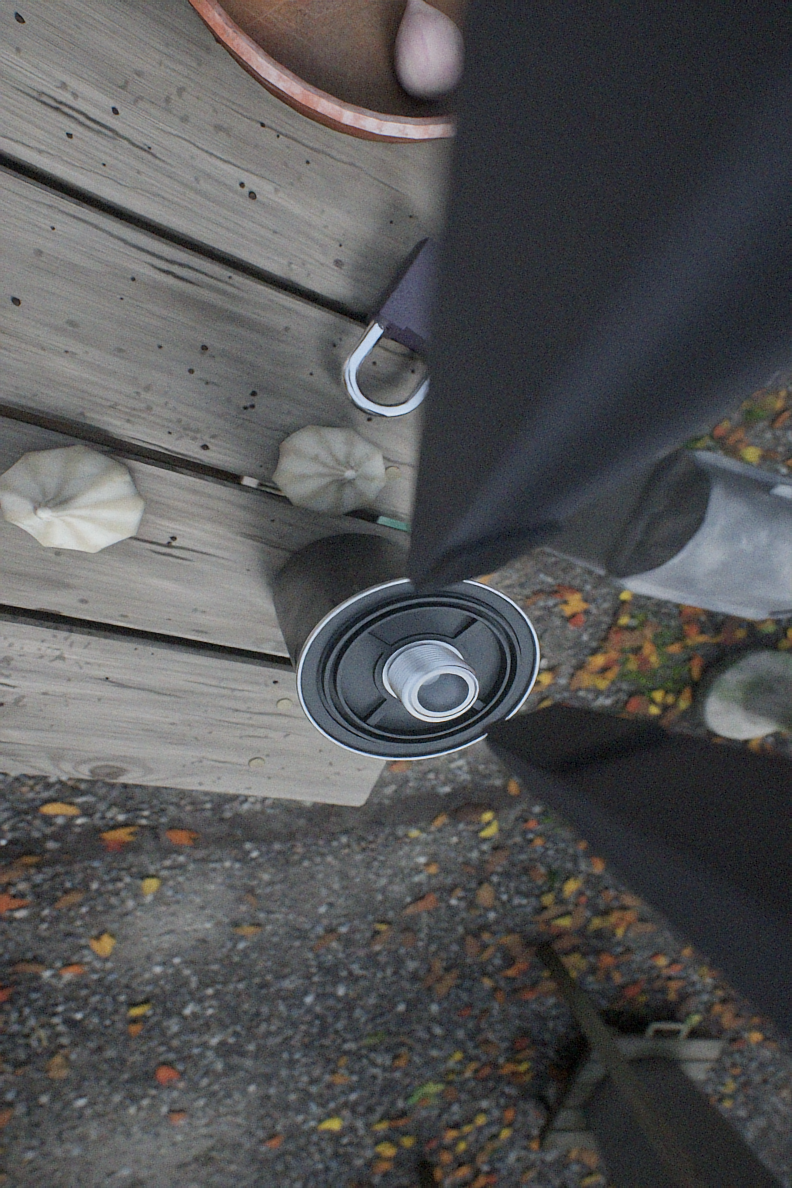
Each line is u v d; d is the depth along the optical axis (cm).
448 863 147.0
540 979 170.4
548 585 129.2
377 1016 157.7
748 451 130.5
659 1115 127.3
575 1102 171.9
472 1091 176.9
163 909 129.9
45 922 123.4
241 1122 155.7
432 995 160.6
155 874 126.7
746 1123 219.3
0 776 110.8
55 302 23.2
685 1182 117.7
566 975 156.0
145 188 22.9
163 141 22.6
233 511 27.4
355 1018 155.4
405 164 24.8
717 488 74.5
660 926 176.9
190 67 22.2
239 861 131.0
